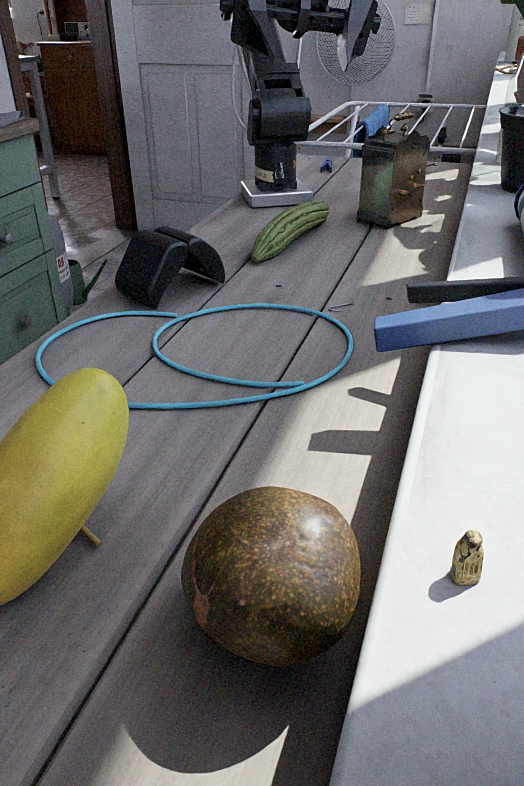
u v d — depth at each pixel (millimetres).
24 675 282
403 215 828
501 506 276
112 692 274
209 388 488
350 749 188
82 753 252
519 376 370
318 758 249
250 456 414
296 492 264
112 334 569
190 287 660
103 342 556
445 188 985
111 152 3412
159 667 284
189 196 3328
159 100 3122
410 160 793
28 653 291
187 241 609
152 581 329
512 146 688
